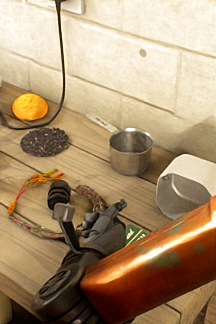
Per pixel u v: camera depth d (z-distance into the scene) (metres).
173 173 0.701
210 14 0.712
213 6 0.703
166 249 0.419
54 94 1.038
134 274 0.430
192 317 0.765
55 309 0.461
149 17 0.783
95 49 0.895
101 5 0.833
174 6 0.744
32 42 0.997
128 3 0.795
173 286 0.420
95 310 0.474
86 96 0.976
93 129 0.956
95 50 0.896
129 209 0.772
